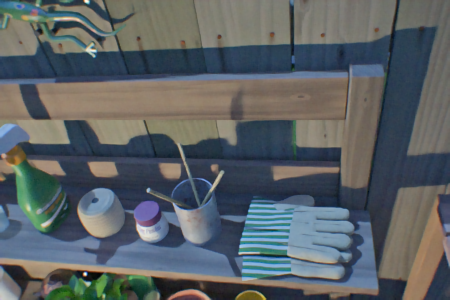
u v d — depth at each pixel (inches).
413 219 32.02
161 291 48.07
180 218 26.23
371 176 29.61
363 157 25.00
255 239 26.04
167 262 27.13
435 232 29.36
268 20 22.64
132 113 26.38
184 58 25.21
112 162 30.77
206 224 26.35
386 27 21.78
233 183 30.13
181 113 25.70
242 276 25.08
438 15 20.90
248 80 23.17
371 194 30.84
